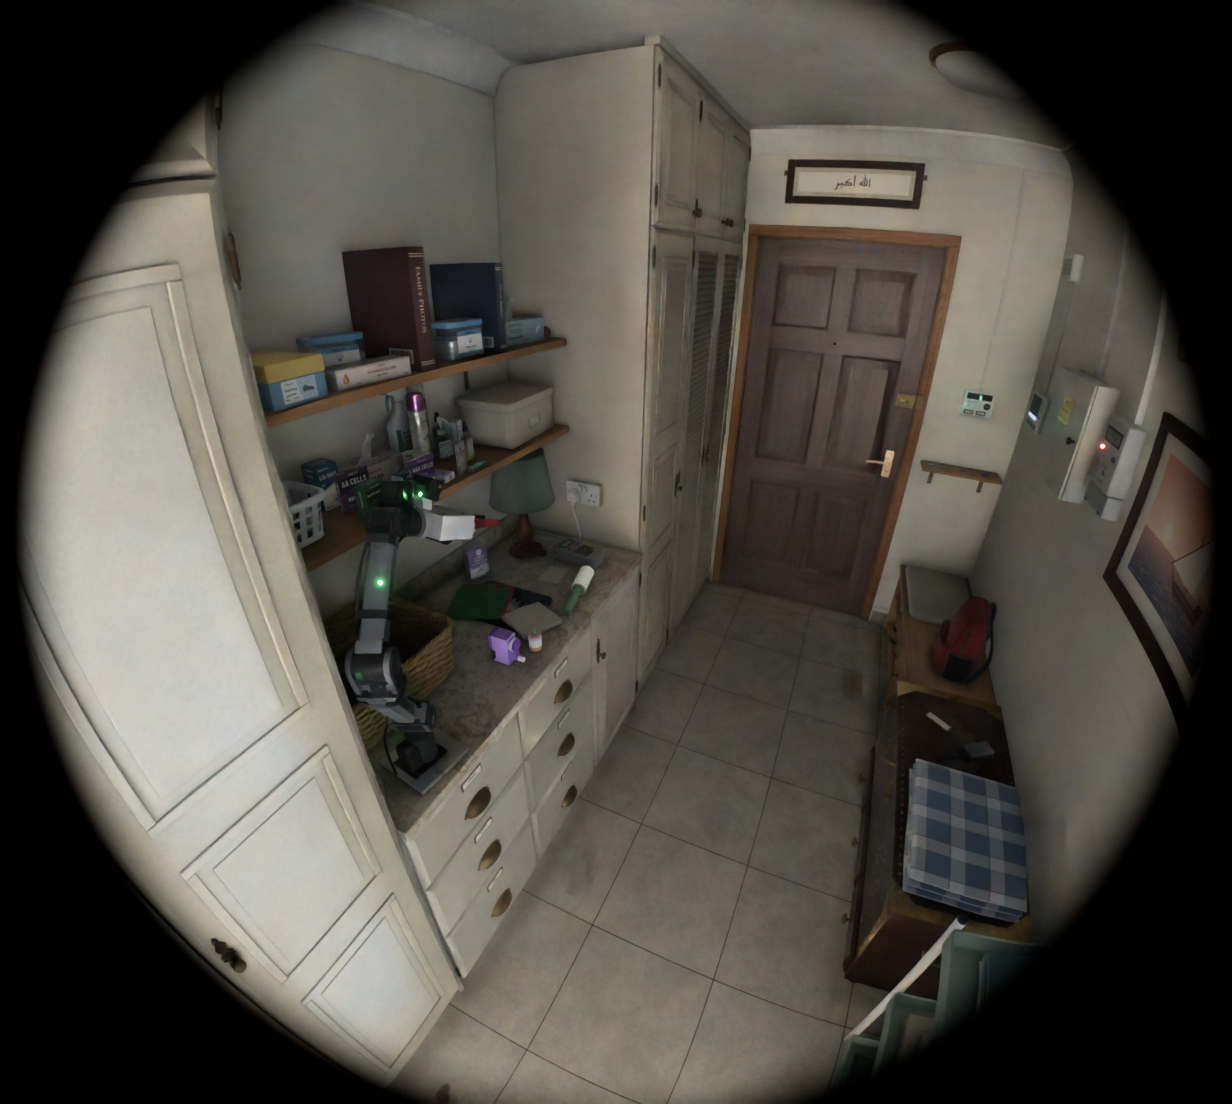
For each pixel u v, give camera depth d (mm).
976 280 2247
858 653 2916
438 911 1222
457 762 1204
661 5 1138
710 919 1676
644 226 1579
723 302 2468
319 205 1171
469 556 1844
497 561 2027
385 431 1537
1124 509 1324
